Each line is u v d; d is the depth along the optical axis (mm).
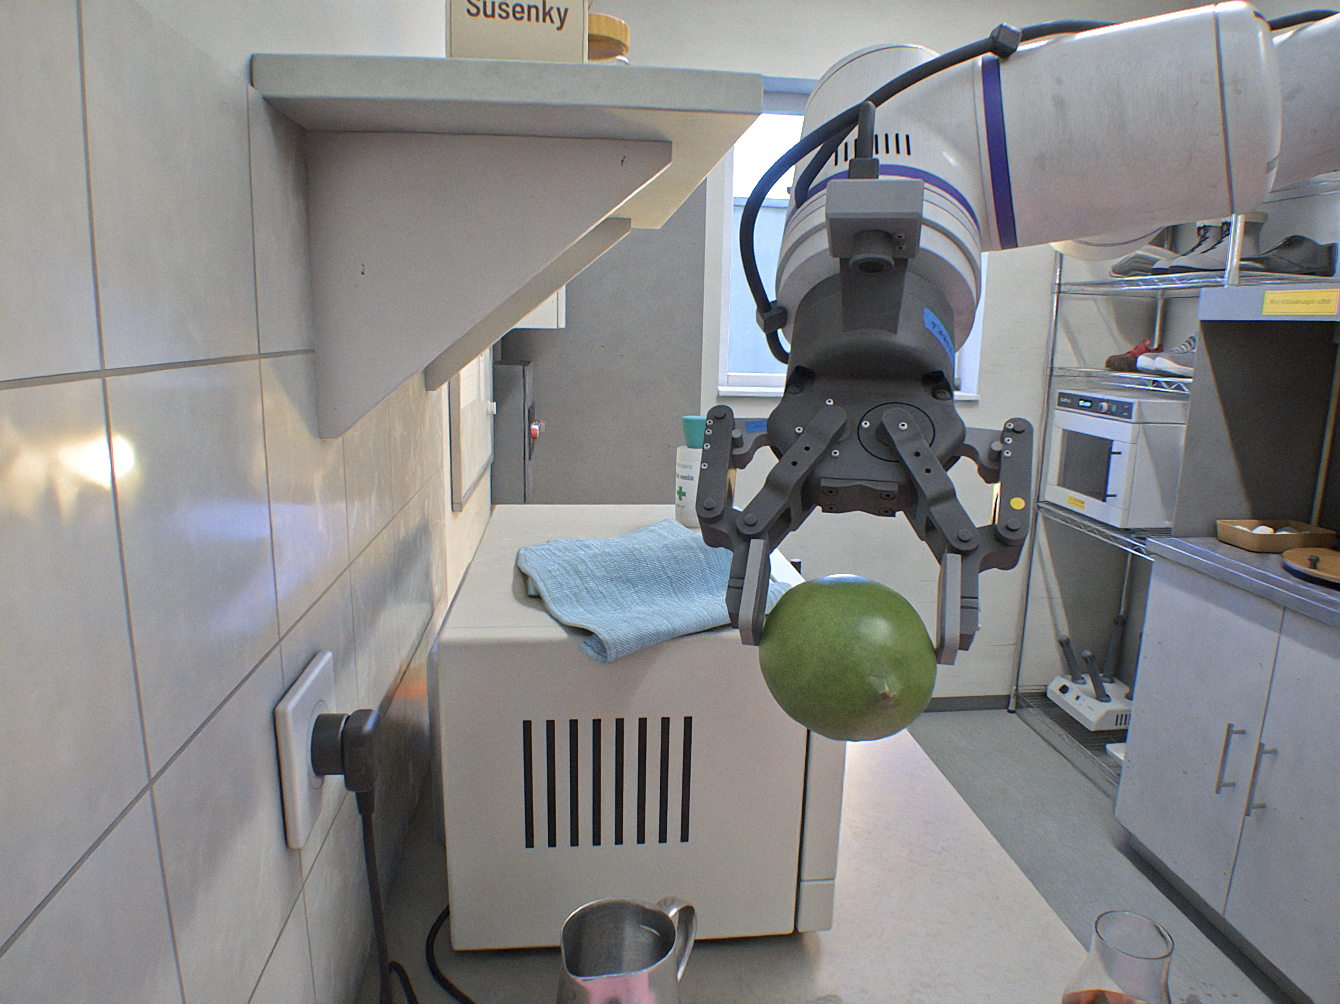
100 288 276
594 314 1902
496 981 617
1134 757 2218
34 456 241
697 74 439
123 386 292
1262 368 2074
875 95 396
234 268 390
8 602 229
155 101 309
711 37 2622
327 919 532
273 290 443
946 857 780
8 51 222
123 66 285
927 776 926
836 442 363
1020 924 687
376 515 684
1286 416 2107
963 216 398
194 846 345
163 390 322
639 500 1997
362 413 529
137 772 300
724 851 634
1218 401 2078
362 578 638
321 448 533
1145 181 391
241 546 402
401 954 640
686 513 911
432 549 956
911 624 307
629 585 659
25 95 231
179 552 336
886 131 414
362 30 639
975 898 721
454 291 520
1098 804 2544
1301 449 2131
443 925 675
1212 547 2043
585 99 436
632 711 603
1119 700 2846
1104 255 557
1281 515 2162
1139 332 2967
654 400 1954
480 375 1394
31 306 238
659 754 612
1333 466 2102
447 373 909
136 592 302
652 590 659
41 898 239
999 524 328
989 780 2685
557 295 1562
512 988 611
